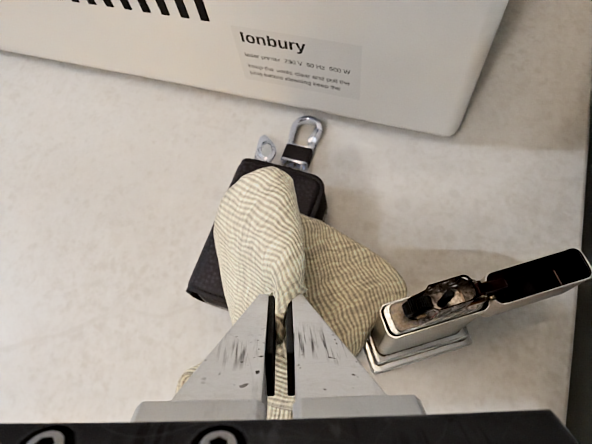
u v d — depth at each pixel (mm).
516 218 237
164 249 253
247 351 110
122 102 304
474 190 247
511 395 201
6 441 64
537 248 229
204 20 228
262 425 67
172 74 283
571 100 265
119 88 310
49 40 294
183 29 241
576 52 280
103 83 314
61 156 290
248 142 278
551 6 299
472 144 260
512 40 290
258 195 159
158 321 235
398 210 247
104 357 230
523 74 277
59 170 285
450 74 208
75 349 233
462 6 174
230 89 277
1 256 263
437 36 191
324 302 203
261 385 96
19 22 285
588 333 232
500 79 277
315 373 100
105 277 249
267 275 146
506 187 245
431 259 233
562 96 267
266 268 145
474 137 261
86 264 254
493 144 258
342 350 110
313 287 208
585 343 232
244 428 66
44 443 63
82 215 269
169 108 297
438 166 256
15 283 254
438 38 192
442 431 65
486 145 258
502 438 63
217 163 274
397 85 226
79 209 271
